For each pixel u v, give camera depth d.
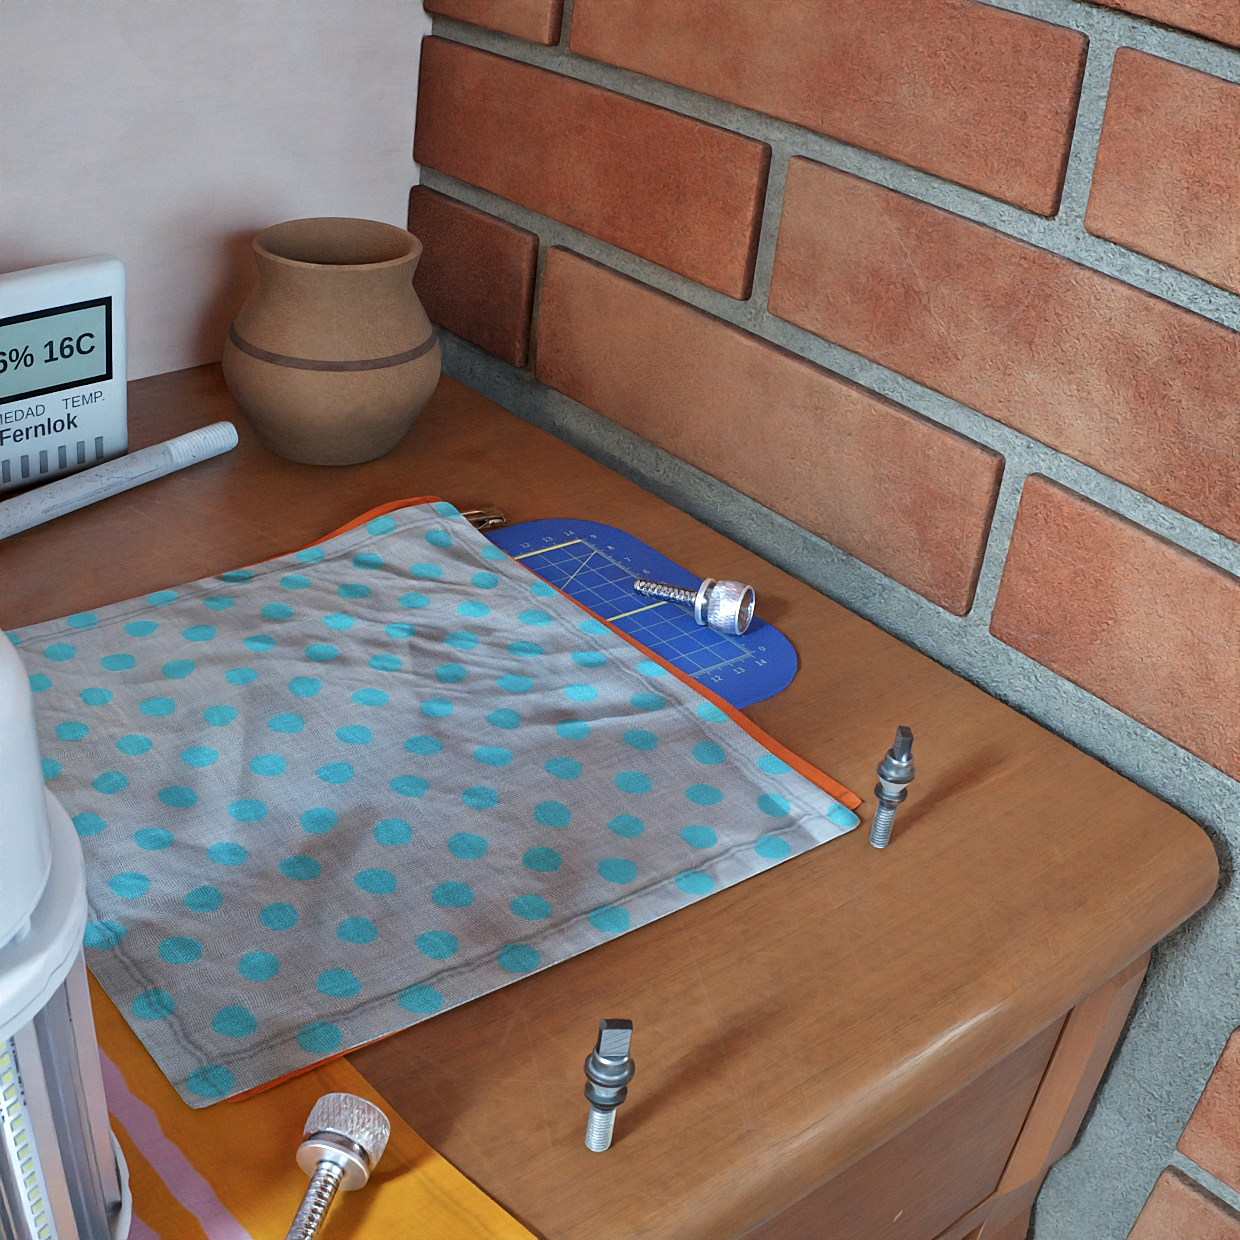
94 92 0.618
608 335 0.668
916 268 0.541
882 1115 0.385
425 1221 0.329
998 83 0.491
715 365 0.626
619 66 0.621
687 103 0.607
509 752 0.477
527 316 0.712
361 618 0.534
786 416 0.604
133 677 0.492
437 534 0.583
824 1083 0.380
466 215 0.721
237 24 0.647
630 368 0.663
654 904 0.428
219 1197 0.327
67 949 0.259
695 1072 0.379
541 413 0.730
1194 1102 0.544
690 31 0.586
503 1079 0.370
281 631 0.521
